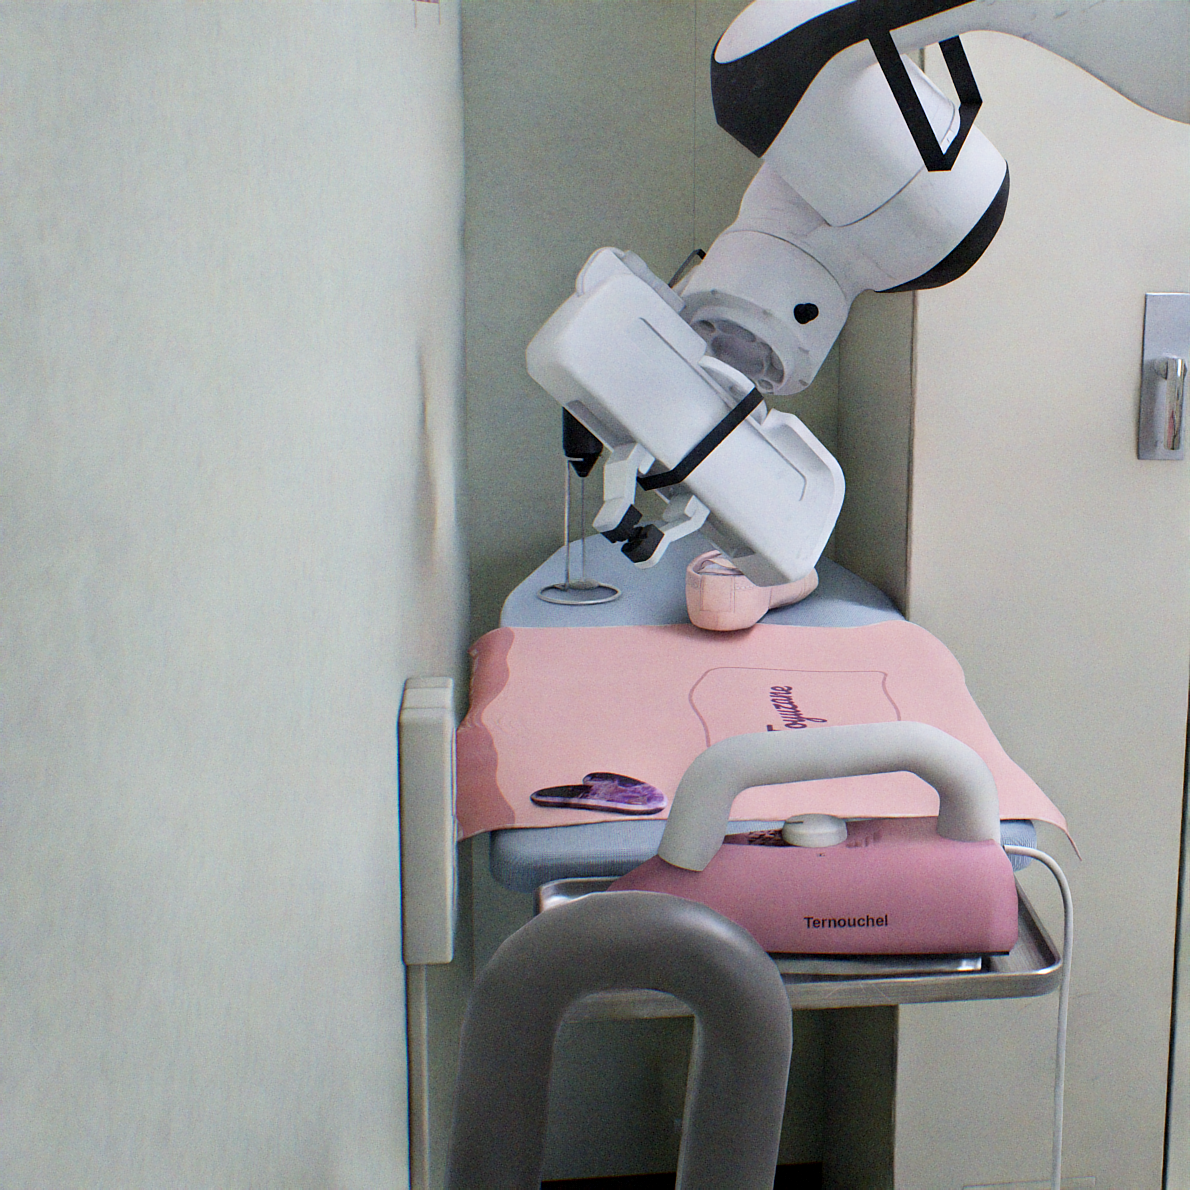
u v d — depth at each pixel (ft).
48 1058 0.931
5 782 0.858
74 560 0.990
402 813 3.399
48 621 0.936
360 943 2.621
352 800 2.518
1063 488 6.176
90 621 1.026
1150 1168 6.660
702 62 7.218
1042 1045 6.506
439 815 3.410
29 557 0.901
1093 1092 6.570
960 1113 6.496
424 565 4.271
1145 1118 6.623
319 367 2.156
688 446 3.996
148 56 1.193
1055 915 6.431
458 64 6.602
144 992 1.162
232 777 1.509
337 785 2.325
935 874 4.017
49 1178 0.931
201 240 1.382
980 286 6.013
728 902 3.987
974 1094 6.493
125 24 1.125
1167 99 3.608
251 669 1.615
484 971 2.057
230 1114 1.488
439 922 3.444
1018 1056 6.497
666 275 7.332
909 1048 6.421
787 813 4.553
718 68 3.945
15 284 0.880
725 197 7.320
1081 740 6.338
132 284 1.140
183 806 1.296
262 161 1.703
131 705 1.129
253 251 1.643
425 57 4.455
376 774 2.911
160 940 1.213
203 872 1.373
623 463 3.936
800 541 4.149
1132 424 6.179
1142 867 6.456
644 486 4.042
